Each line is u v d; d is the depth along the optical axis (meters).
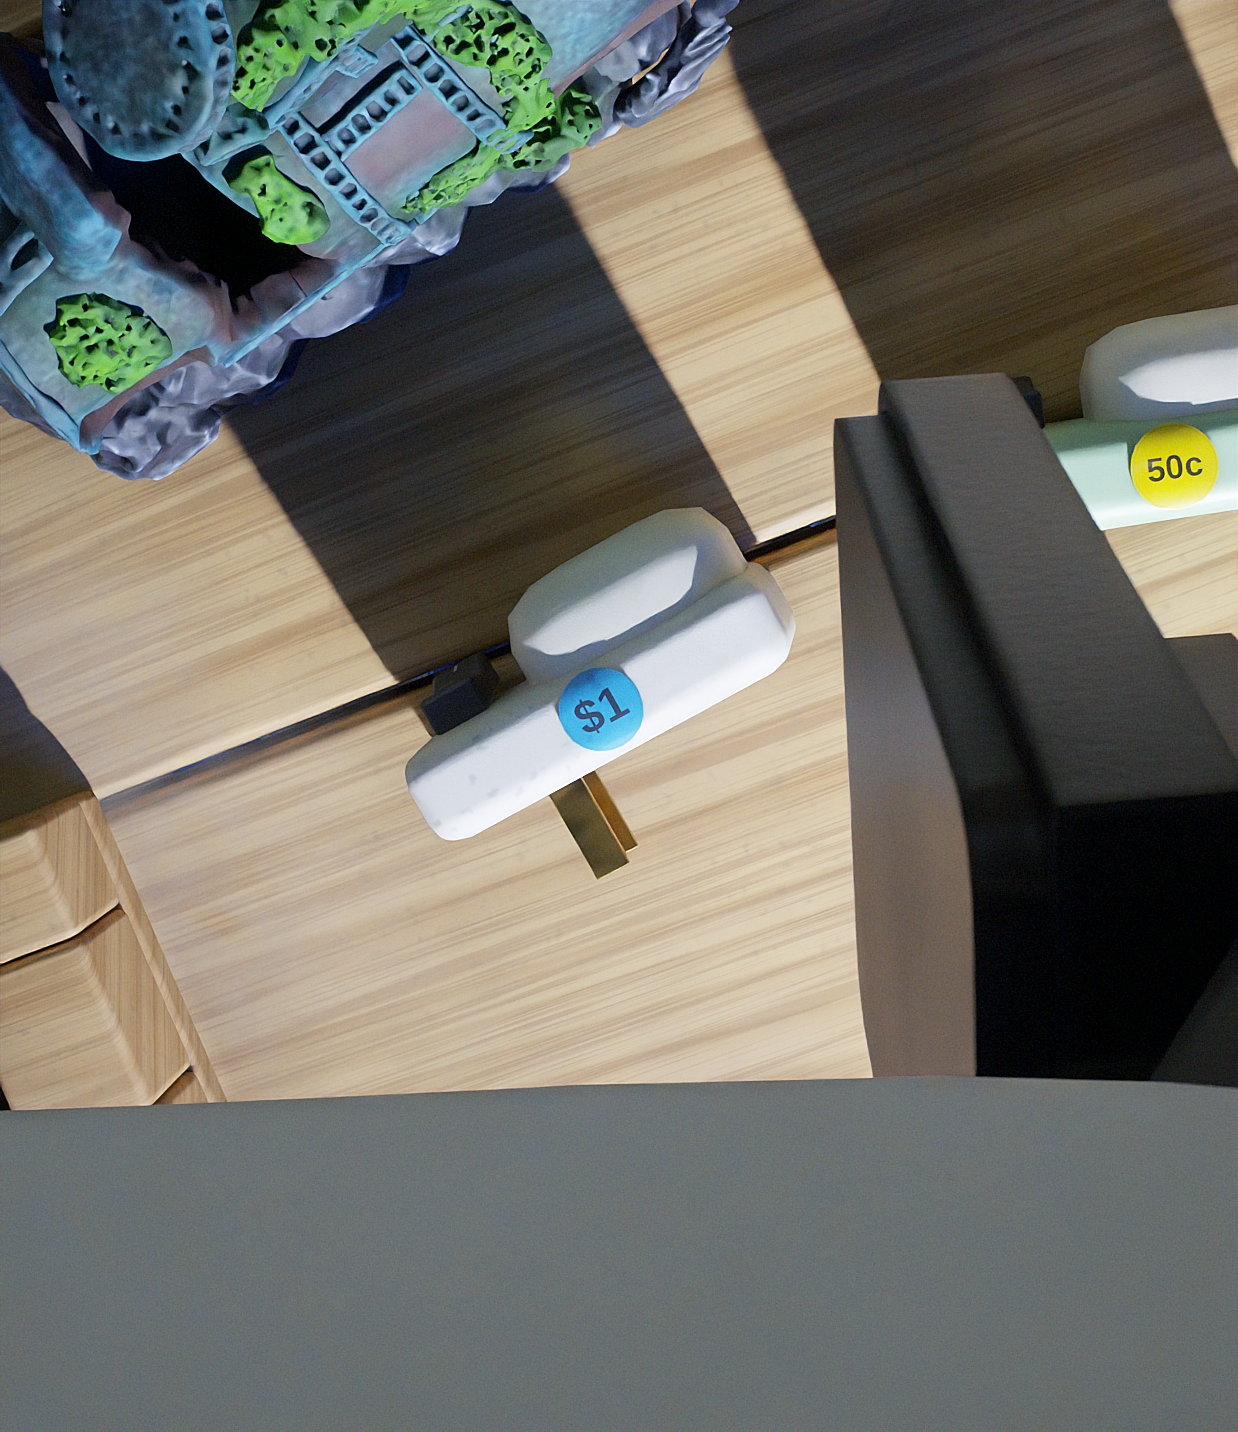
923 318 0.357
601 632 0.337
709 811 0.374
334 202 0.306
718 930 0.377
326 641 0.377
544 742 0.339
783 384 0.362
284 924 0.386
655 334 0.363
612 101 0.348
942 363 0.358
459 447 0.369
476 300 0.365
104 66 0.266
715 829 0.374
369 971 0.385
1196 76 0.346
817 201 0.356
